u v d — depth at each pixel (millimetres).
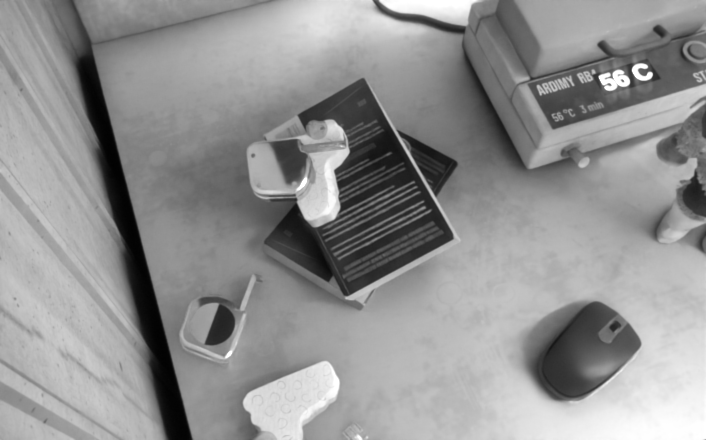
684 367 656
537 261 697
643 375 651
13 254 352
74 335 423
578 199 728
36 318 357
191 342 625
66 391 369
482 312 673
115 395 484
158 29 806
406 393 638
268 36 807
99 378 453
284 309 669
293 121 686
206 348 623
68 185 548
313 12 823
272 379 640
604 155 752
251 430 621
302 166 620
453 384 643
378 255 637
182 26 809
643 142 760
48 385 326
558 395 631
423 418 629
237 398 632
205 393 633
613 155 752
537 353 657
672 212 673
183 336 627
